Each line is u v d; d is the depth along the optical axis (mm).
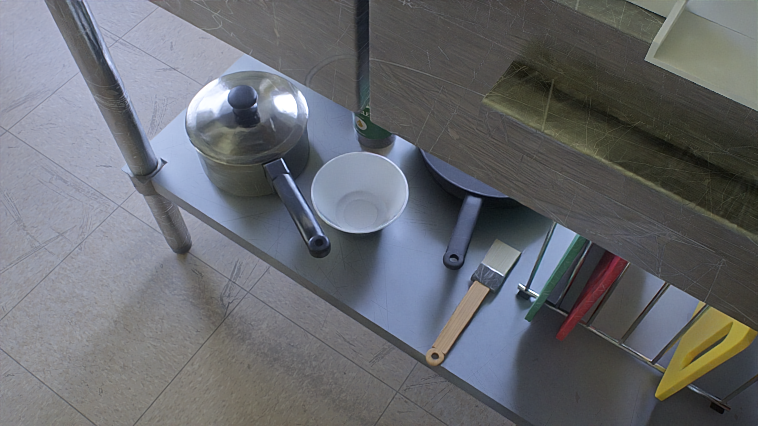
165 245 1255
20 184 1321
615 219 416
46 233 1266
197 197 1012
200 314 1187
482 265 946
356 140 1069
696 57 298
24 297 1200
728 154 333
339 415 1100
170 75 1466
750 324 414
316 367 1140
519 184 447
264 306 1196
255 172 959
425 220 996
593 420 850
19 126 1392
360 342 1163
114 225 1276
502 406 863
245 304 1197
